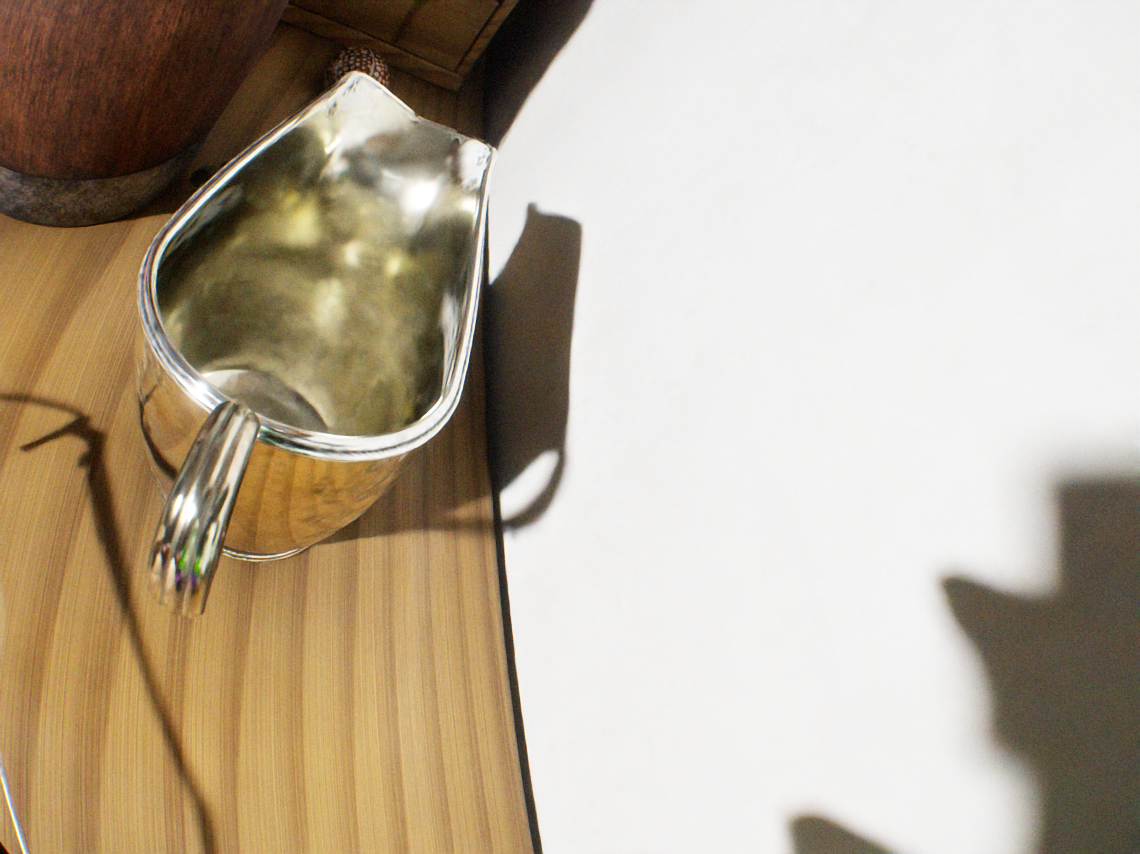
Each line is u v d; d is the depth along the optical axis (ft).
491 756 0.536
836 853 0.318
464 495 0.696
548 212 0.862
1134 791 0.210
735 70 0.620
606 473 0.598
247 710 0.425
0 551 0.338
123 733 0.342
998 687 0.287
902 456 0.375
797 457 0.437
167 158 0.562
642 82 0.768
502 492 0.743
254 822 0.371
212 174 0.639
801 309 0.470
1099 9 0.318
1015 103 0.363
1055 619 0.275
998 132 0.371
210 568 0.221
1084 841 0.218
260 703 0.436
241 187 0.428
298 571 0.528
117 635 0.383
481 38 1.111
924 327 0.386
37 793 0.261
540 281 0.817
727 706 0.418
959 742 0.292
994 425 0.334
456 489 0.694
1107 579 0.260
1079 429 0.293
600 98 0.849
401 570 0.597
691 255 0.590
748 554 0.446
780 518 0.434
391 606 0.568
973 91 0.392
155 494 0.471
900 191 0.425
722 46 0.652
